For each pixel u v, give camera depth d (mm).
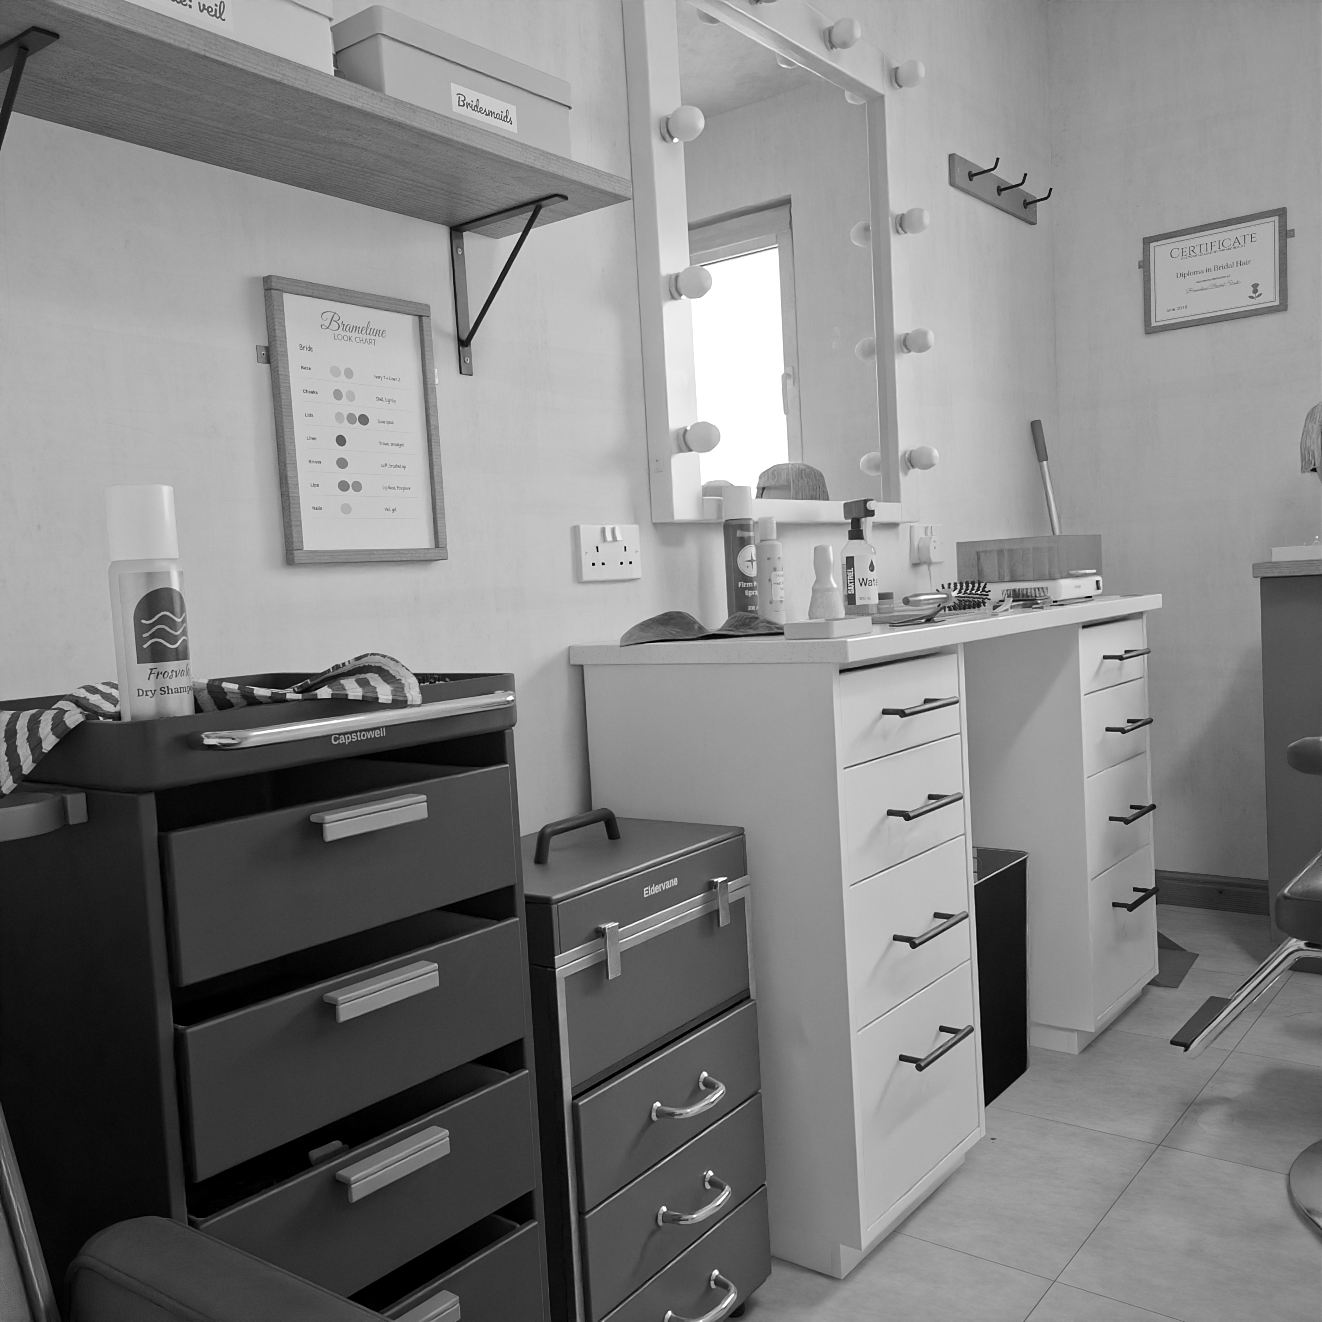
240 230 1432
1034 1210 1836
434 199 1562
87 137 1294
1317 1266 1667
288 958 1368
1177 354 3257
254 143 1345
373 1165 1000
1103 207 3337
